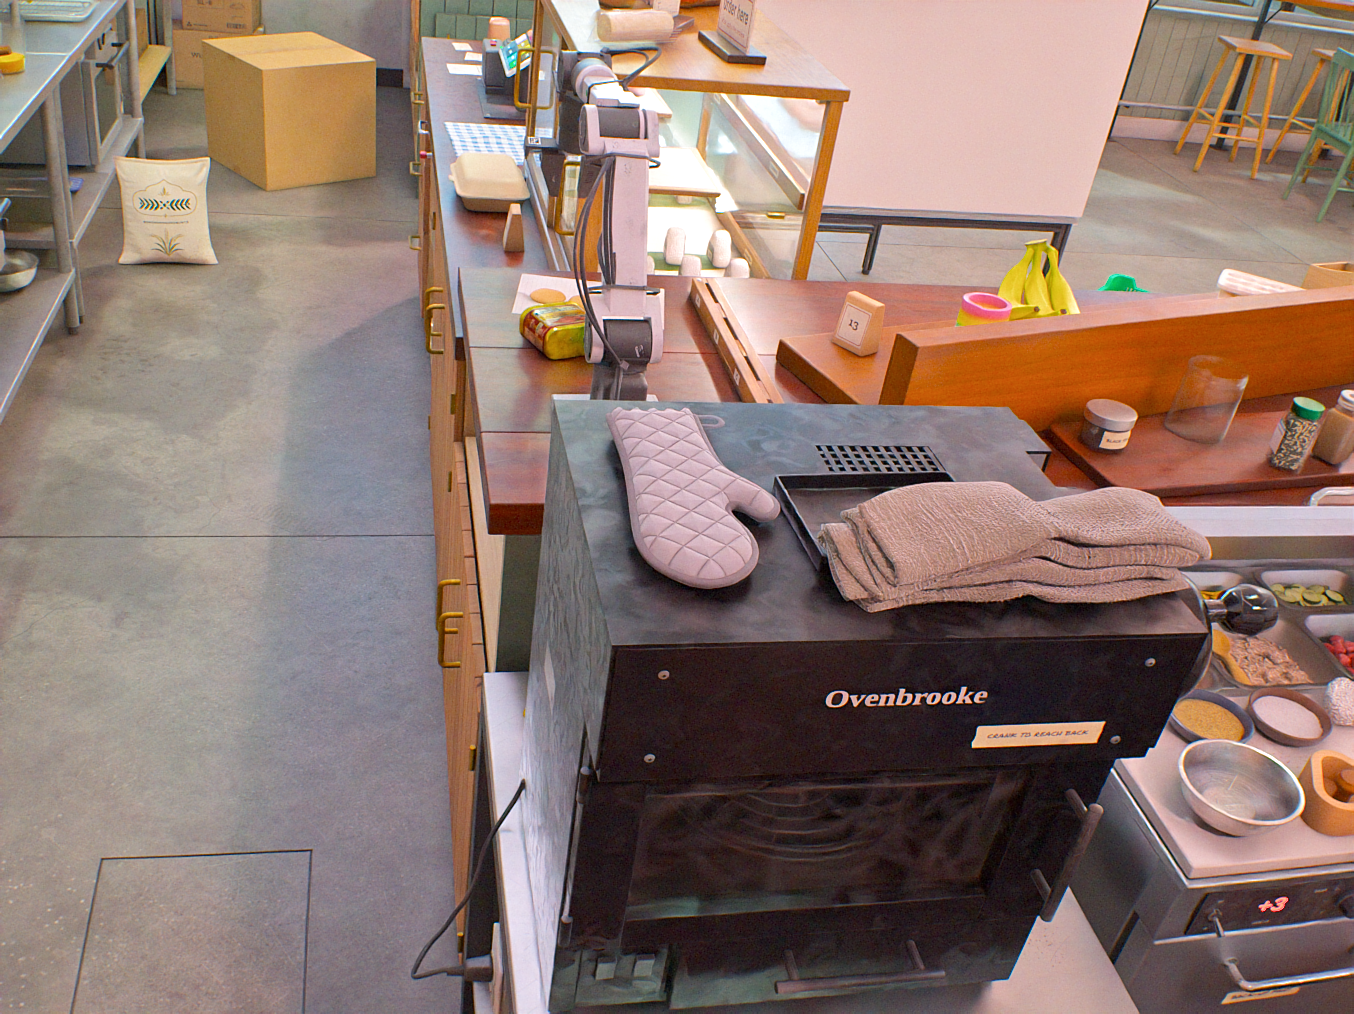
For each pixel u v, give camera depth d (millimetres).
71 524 3128
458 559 2167
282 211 5087
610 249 1593
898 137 3471
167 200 4379
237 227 4890
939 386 1714
